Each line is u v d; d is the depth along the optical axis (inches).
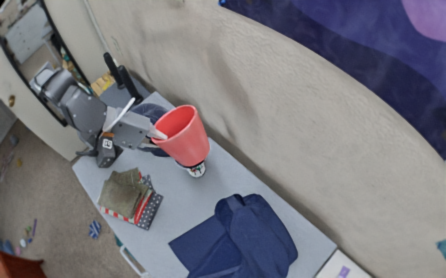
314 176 22.28
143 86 42.99
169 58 27.64
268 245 24.15
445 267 10.80
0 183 64.26
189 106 19.60
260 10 12.42
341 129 14.90
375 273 26.31
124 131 16.64
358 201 18.93
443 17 3.85
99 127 13.27
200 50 21.11
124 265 54.42
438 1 3.34
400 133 10.79
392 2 6.04
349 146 15.37
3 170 66.07
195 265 25.42
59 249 55.05
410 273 17.89
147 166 31.19
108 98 41.37
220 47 18.52
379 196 15.96
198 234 26.95
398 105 9.69
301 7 10.23
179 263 25.72
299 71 14.18
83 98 12.39
